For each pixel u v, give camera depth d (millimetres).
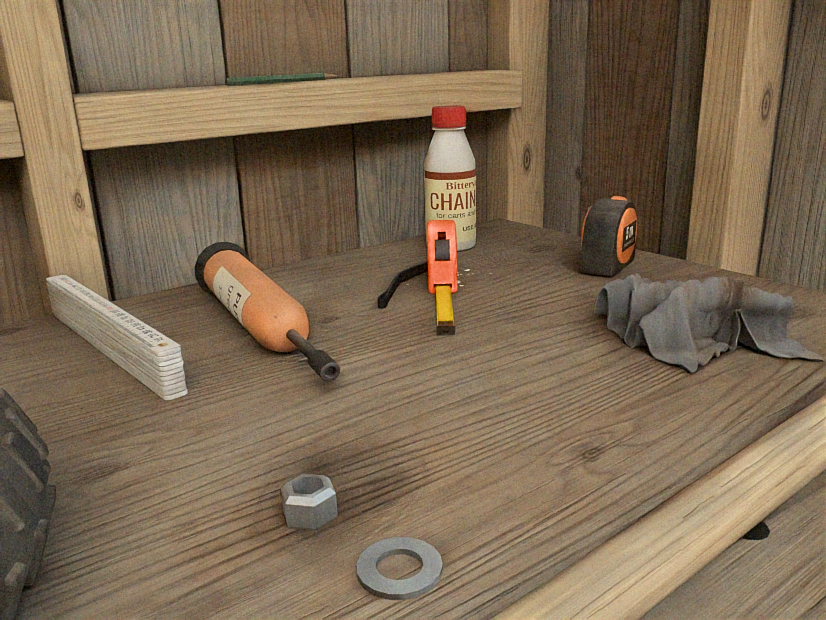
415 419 442
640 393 465
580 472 382
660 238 901
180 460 406
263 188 821
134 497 373
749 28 684
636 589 268
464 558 321
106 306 553
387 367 515
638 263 735
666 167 872
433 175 772
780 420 427
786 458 341
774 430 367
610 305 565
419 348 546
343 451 409
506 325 585
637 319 533
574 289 664
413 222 960
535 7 935
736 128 715
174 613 295
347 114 782
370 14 847
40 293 708
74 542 340
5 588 265
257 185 815
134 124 655
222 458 406
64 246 645
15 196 674
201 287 663
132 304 663
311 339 569
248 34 767
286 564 321
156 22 710
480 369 507
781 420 427
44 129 613
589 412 444
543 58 966
